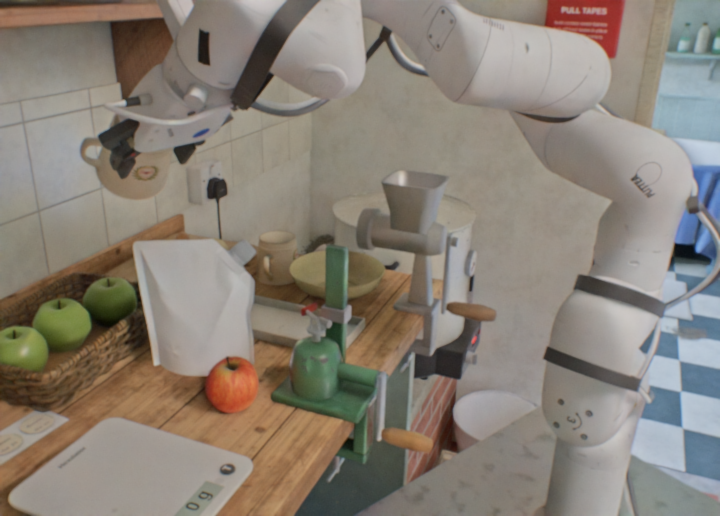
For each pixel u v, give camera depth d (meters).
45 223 1.175
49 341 1.003
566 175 0.778
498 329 2.077
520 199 1.909
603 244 0.792
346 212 1.657
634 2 1.631
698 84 3.957
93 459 0.789
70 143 1.197
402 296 1.223
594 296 0.749
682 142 3.970
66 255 1.233
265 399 0.938
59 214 1.201
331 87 0.601
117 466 0.779
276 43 0.560
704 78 3.934
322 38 0.571
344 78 0.593
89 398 0.933
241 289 0.973
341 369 0.909
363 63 0.599
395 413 1.443
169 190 1.481
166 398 0.936
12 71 1.072
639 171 0.689
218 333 0.979
